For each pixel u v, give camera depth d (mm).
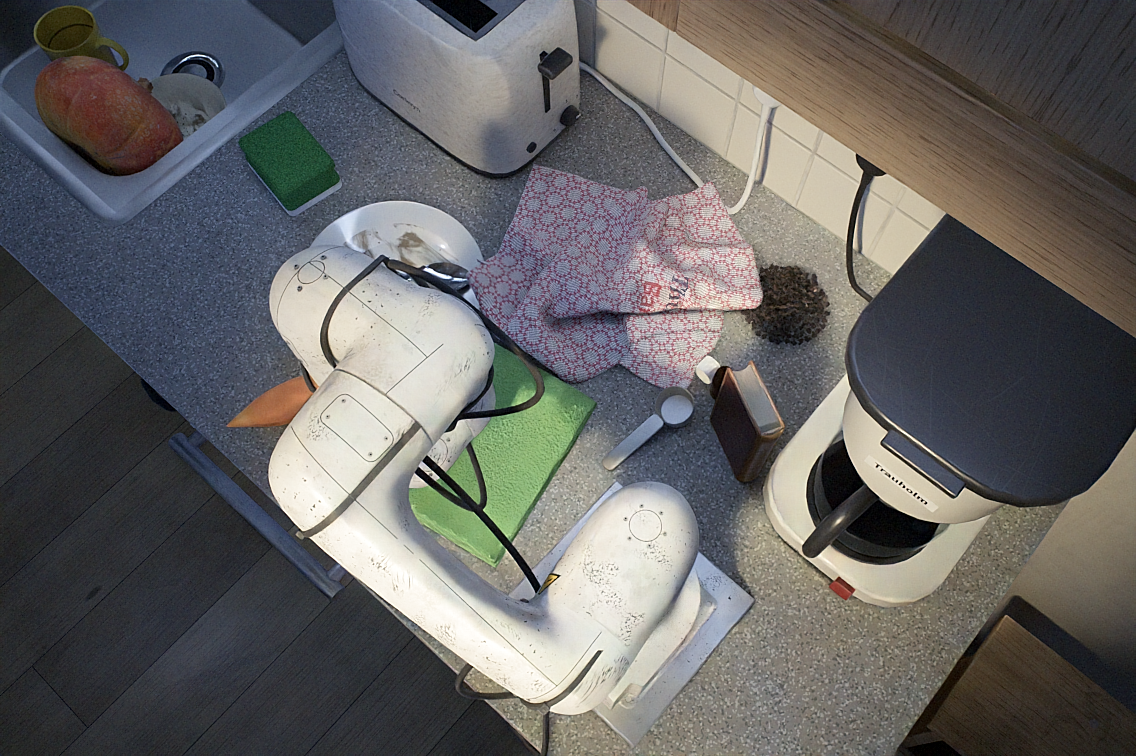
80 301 1066
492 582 950
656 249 1088
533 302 1027
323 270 652
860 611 943
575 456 1002
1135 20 348
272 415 977
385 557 593
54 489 1922
